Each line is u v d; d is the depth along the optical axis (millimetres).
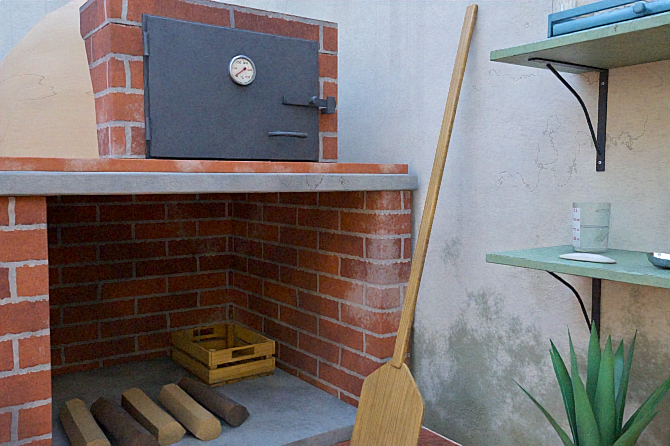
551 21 1189
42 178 1289
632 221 1366
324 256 2101
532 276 1585
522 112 1591
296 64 1648
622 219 1385
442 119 1823
